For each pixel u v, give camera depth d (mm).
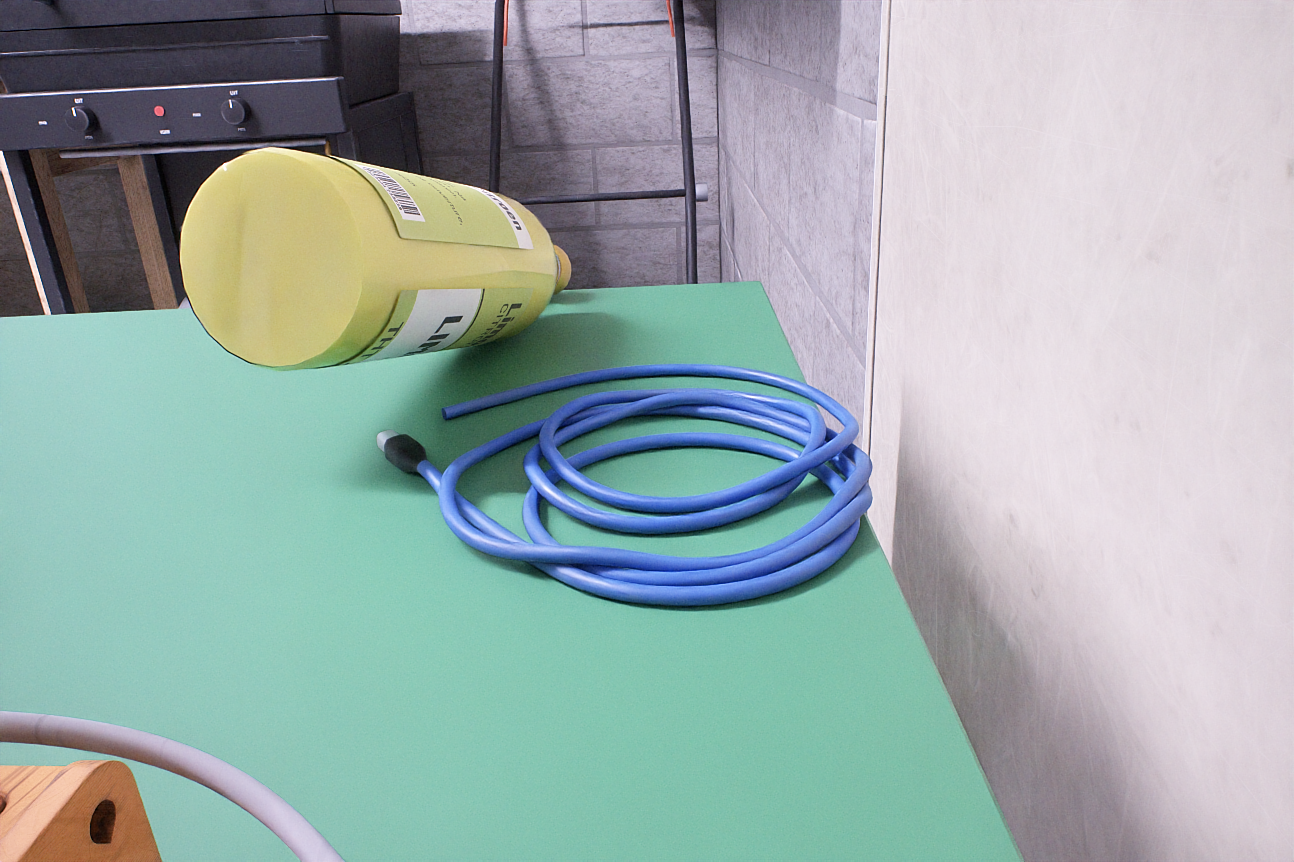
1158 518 332
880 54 687
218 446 424
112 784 118
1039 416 432
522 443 410
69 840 110
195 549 338
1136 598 350
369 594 305
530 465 362
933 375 597
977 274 507
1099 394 372
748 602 290
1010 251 459
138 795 123
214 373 518
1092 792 395
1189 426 310
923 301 611
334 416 451
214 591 311
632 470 380
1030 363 440
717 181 2351
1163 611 332
